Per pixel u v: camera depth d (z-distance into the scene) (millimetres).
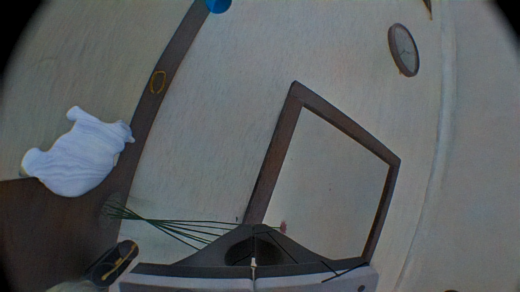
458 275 700
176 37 289
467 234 733
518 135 586
